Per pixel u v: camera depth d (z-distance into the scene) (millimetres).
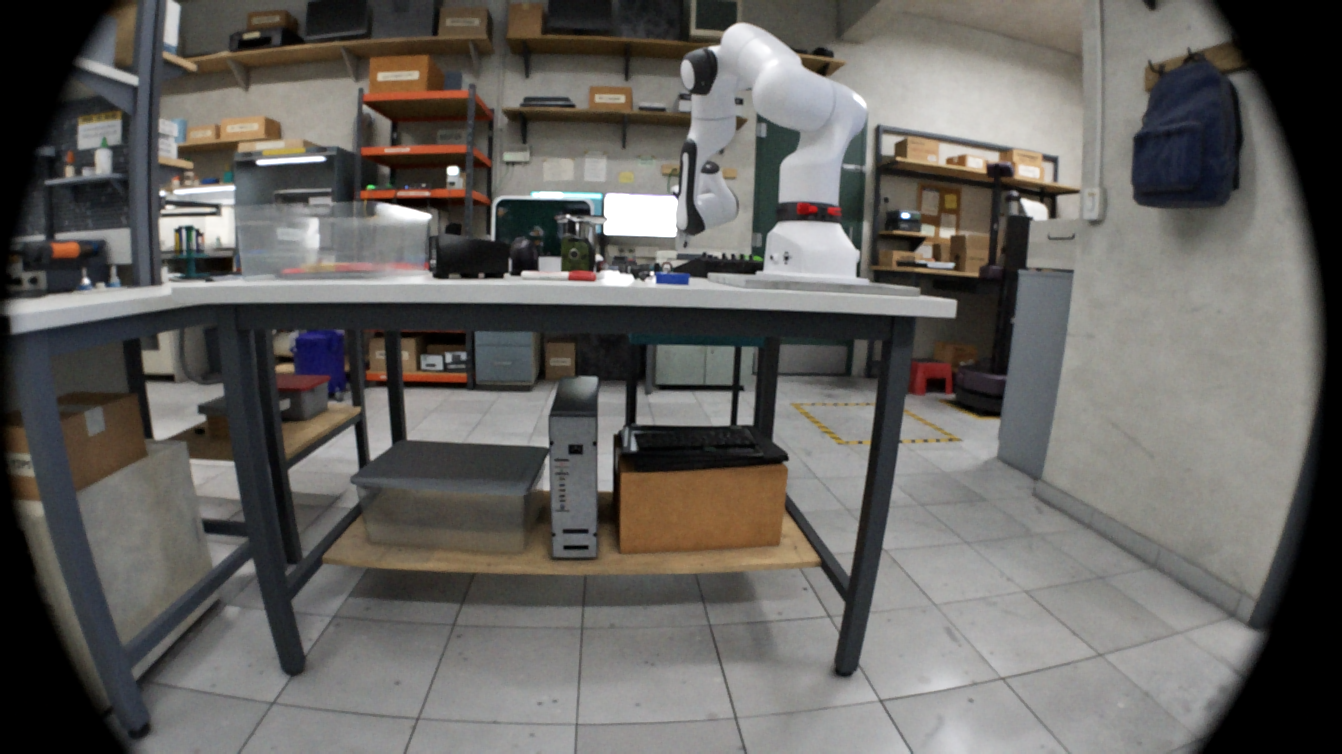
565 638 1179
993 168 3072
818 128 960
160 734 729
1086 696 929
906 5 3087
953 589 1376
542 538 1278
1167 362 1413
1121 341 1599
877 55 3829
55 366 1179
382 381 3548
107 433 838
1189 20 1206
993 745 843
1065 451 1850
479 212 3798
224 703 838
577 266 948
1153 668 974
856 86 3864
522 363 3368
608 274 1364
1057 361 2055
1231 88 1108
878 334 926
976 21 3723
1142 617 1163
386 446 2334
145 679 842
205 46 3309
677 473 1208
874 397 3604
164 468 983
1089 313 1744
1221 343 1224
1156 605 1204
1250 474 1118
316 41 3419
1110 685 948
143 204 1072
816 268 899
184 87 3350
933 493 2031
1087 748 798
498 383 3395
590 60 3662
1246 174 1112
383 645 1089
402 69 3057
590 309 872
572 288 809
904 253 3886
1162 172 1218
